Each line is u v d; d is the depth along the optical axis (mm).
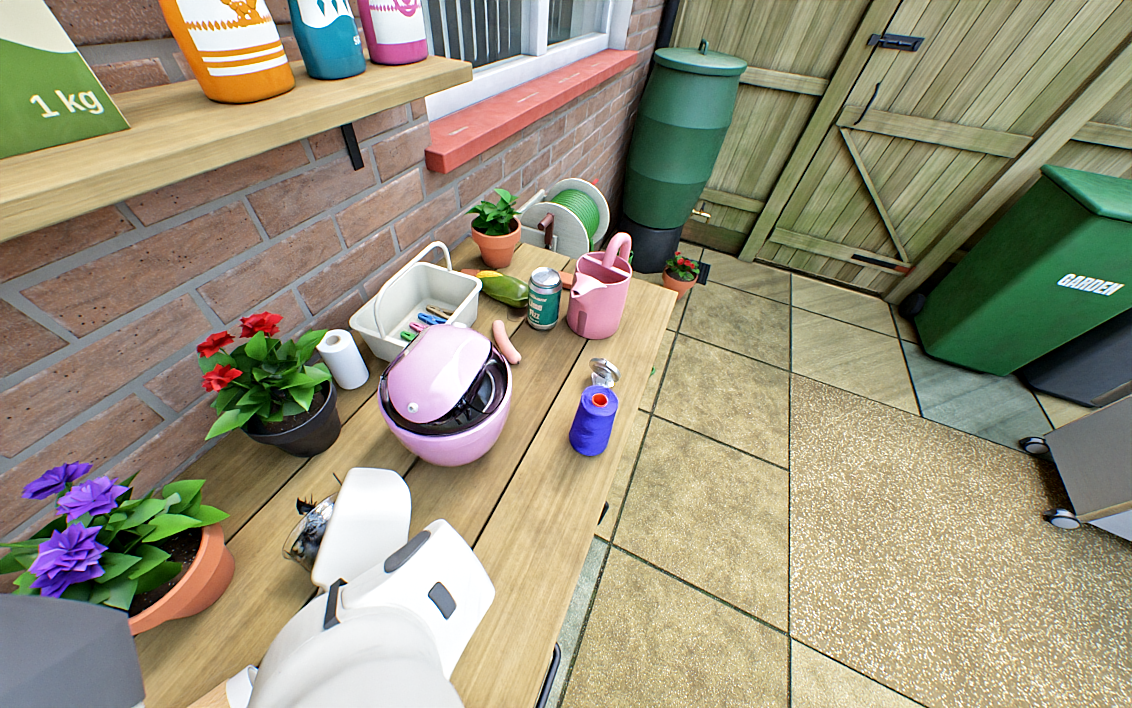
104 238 378
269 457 547
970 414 1830
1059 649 1196
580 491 543
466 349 460
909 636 1193
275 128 332
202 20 303
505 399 491
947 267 2226
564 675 1075
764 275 2541
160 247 421
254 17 333
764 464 1574
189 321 474
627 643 1134
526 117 968
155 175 271
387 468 547
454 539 237
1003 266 1747
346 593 203
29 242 335
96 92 272
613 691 1058
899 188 2033
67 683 96
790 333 2161
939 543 1398
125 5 337
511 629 428
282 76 371
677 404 1757
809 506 1462
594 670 1087
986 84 1672
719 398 1797
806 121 2064
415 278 754
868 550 1364
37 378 370
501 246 829
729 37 1979
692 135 1819
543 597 451
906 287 2317
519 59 1120
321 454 555
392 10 451
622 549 1317
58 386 386
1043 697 1111
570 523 511
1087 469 1450
